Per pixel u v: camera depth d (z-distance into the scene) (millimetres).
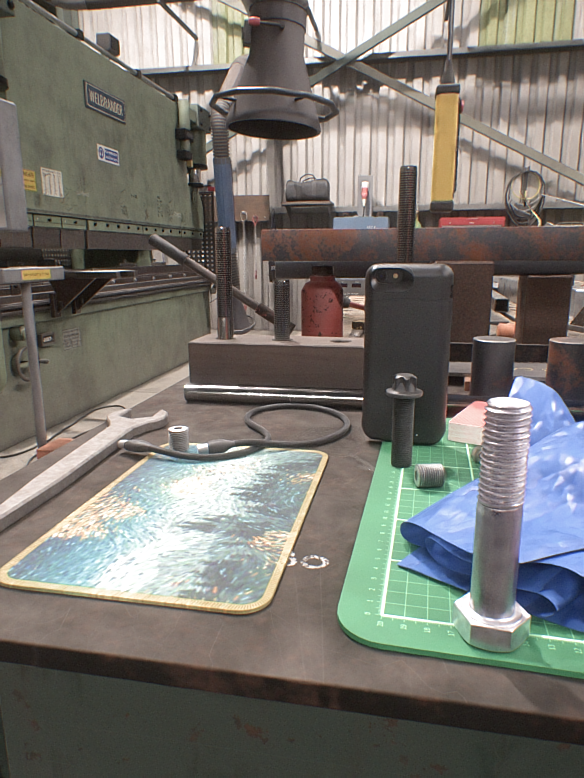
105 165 4085
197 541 332
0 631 257
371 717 280
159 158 4947
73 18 7271
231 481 420
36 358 2618
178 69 7221
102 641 250
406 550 319
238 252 7815
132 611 271
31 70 3261
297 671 232
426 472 398
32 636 254
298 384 669
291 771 297
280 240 953
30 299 2559
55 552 320
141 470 442
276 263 1198
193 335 5807
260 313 1040
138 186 4589
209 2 7173
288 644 248
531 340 1127
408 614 263
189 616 267
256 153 7459
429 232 907
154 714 306
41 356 3398
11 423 3162
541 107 6730
